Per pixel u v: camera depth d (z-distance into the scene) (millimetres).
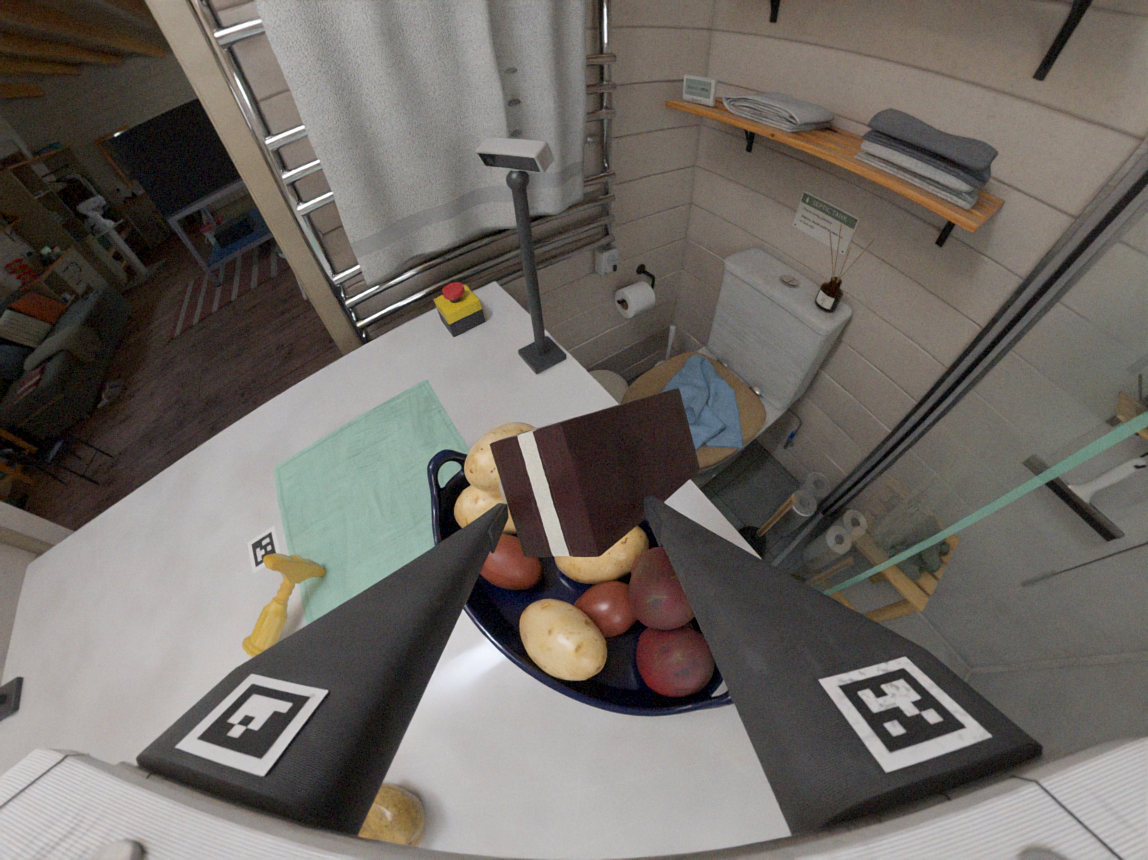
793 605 71
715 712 356
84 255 2891
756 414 1115
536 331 605
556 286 1173
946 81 448
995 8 330
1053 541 614
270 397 1945
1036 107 362
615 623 365
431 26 436
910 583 796
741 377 1250
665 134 951
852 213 773
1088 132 323
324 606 443
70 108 2678
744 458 1548
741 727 343
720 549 106
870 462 1091
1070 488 489
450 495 459
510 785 327
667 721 357
